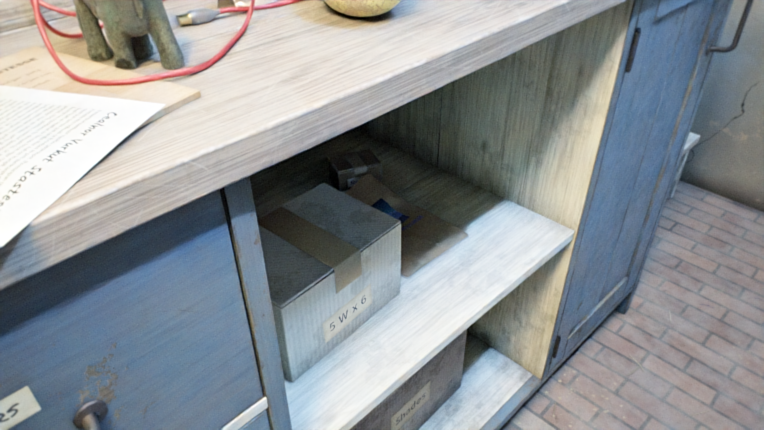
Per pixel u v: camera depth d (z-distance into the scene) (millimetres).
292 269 654
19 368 328
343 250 678
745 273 1504
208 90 401
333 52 456
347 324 723
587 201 875
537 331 1070
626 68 757
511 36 511
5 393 329
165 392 418
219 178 351
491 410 1071
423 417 1034
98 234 311
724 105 1662
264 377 493
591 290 1127
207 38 488
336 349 722
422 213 933
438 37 478
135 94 387
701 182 1809
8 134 344
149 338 386
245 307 446
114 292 352
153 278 368
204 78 418
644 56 789
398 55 449
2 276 284
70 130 346
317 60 443
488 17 516
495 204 967
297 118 375
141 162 326
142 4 397
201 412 455
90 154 325
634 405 1194
